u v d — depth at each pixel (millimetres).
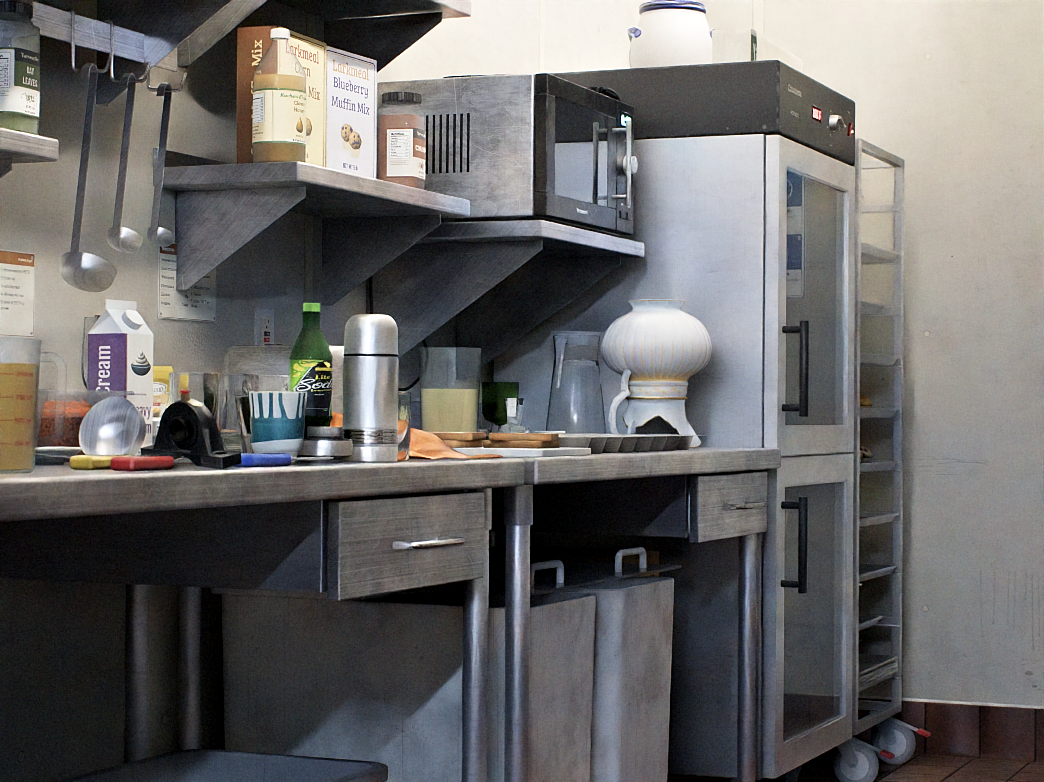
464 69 5097
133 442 2809
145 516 3056
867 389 6379
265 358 3810
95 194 3705
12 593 3492
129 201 3800
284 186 3844
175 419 2694
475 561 3343
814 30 6459
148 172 3856
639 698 4205
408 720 3765
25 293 3517
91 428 2866
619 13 6052
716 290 4975
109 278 3450
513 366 5174
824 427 5291
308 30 4393
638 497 4395
